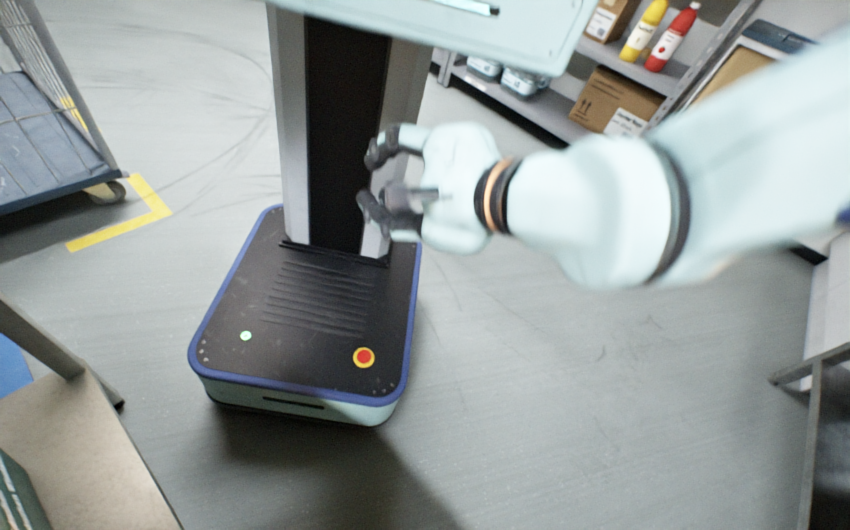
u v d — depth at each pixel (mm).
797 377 1305
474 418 1078
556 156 237
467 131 296
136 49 1965
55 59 922
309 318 890
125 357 996
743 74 1534
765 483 1128
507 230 270
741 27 1696
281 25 602
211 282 1187
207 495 845
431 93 2313
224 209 1390
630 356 1330
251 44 2257
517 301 1389
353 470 933
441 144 303
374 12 313
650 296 1547
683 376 1320
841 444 1036
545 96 2292
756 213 153
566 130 2055
